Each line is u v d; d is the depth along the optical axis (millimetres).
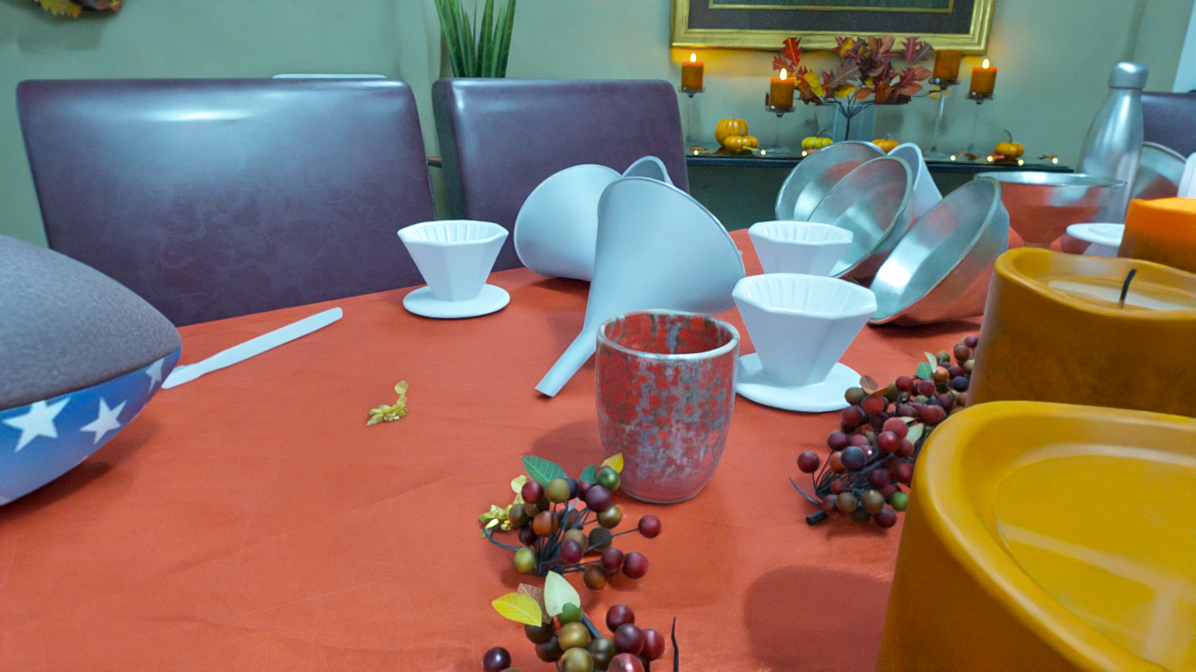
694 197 2710
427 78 2433
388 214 869
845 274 792
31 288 357
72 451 381
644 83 1113
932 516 90
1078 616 73
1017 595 75
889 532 390
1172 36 2335
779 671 298
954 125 2551
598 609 331
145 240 720
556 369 547
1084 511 98
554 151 997
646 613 329
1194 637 76
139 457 453
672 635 273
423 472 442
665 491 404
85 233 693
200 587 340
